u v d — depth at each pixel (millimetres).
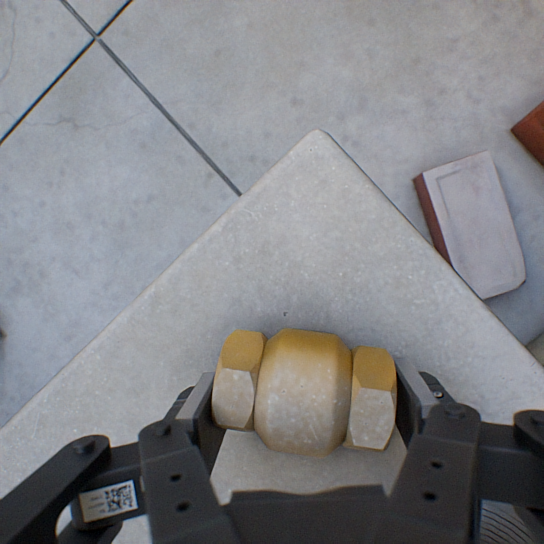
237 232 158
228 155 779
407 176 747
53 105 809
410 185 747
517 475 92
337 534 68
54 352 841
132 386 166
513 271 669
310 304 156
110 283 819
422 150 742
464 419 97
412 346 153
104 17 788
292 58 756
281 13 753
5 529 74
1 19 811
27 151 821
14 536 72
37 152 819
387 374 124
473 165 663
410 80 736
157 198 798
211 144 781
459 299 150
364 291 154
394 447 156
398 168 748
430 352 153
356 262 154
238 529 71
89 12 791
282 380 119
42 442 172
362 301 154
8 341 850
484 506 146
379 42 738
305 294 156
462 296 150
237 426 124
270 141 769
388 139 747
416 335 153
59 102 808
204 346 162
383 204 152
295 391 118
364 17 738
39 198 824
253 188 157
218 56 770
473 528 78
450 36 725
